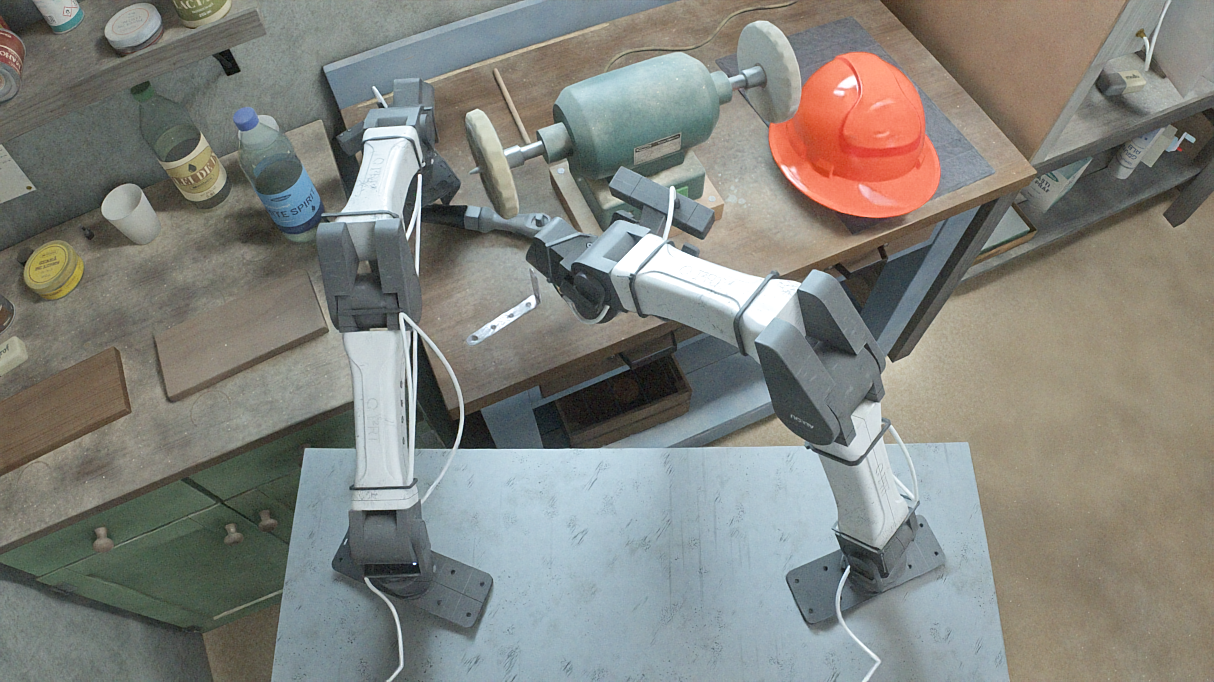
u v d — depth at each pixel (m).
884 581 0.846
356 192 0.831
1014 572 1.823
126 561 1.244
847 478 0.730
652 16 1.432
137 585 1.341
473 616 0.902
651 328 1.119
